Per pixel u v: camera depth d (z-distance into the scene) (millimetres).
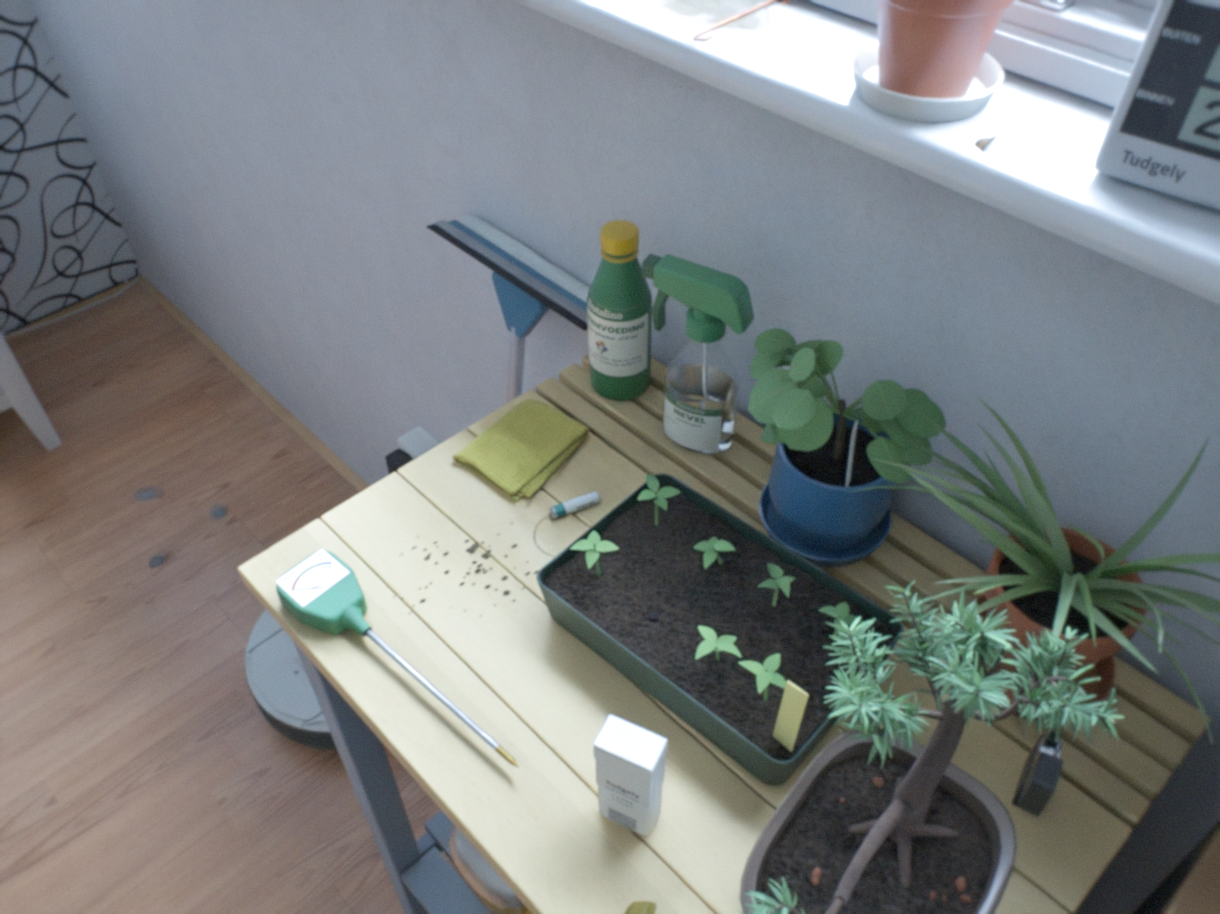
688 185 862
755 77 651
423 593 798
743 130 784
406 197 1253
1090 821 659
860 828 605
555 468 883
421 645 763
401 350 1512
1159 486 670
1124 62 597
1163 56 502
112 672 1689
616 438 918
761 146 779
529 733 710
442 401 1495
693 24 701
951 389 761
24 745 1596
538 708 724
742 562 763
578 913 623
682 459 899
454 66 1031
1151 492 677
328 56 1218
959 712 484
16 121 2116
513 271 1057
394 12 1063
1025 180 551
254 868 1453
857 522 772
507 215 1101
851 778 634
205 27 1445
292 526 1910
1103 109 606
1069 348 668
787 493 779
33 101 2119
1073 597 634
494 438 906
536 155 1004
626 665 718
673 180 873
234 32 1381
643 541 778
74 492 1981
